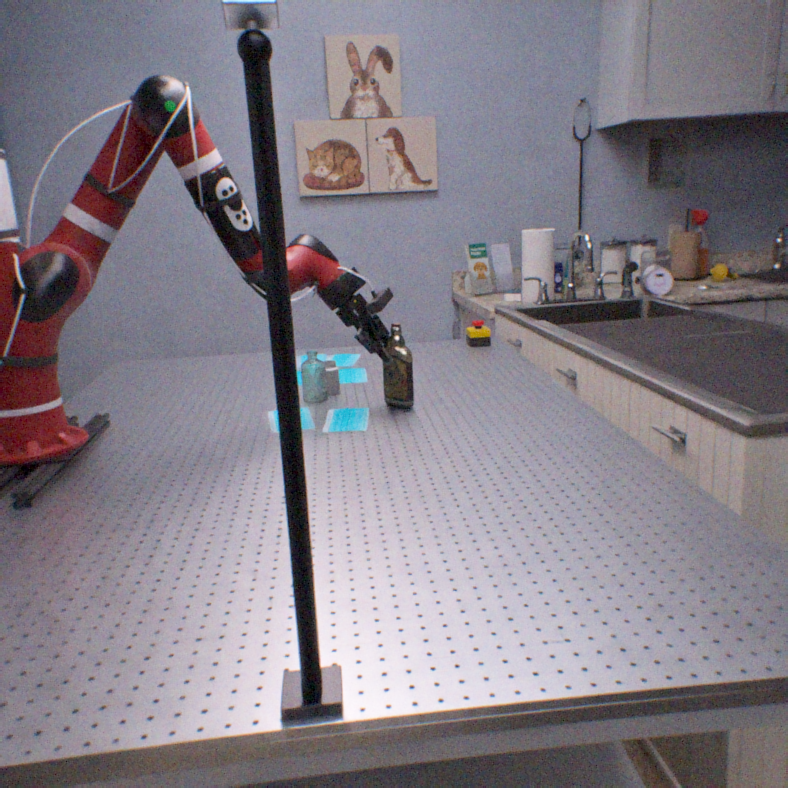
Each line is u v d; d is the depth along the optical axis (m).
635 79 2.956
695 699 0.733
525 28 3.162
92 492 1.301
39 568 1.034
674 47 2.959
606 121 3.202
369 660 0.786
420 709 0.709
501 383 1.904
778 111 3.080
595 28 3.205
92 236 1.537
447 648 0.800
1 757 0.683
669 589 0.897
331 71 3.054
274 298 0.626
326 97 3.107
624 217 3.426
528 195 3.334
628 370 1.693
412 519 1.122
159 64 2.987
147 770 0.690
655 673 0.746
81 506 1.242
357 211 3.237
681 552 0.986
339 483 1.281
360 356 2.325
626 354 1.921
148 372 2.244
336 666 0.760
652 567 0.950
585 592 0.898
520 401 1.730
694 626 0.822
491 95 3.206
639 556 0.979
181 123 1.392
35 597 0.957
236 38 3.005
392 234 3.284
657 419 1.586
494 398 1.767
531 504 1.156
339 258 3.275
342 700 0.710
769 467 1.301
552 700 0.716
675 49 2.962
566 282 2.930
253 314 3.277
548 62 3.209
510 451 1.397
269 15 0.574
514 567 0.964
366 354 2.351
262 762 0.712
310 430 1.589
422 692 0.732
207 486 1.299
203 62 3.008
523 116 3.247
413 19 3.087
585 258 3.445
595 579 0.927
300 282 1.613
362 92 3.091
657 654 0.776
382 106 3.116
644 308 2.748
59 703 0.750
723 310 2.938
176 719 0.715
